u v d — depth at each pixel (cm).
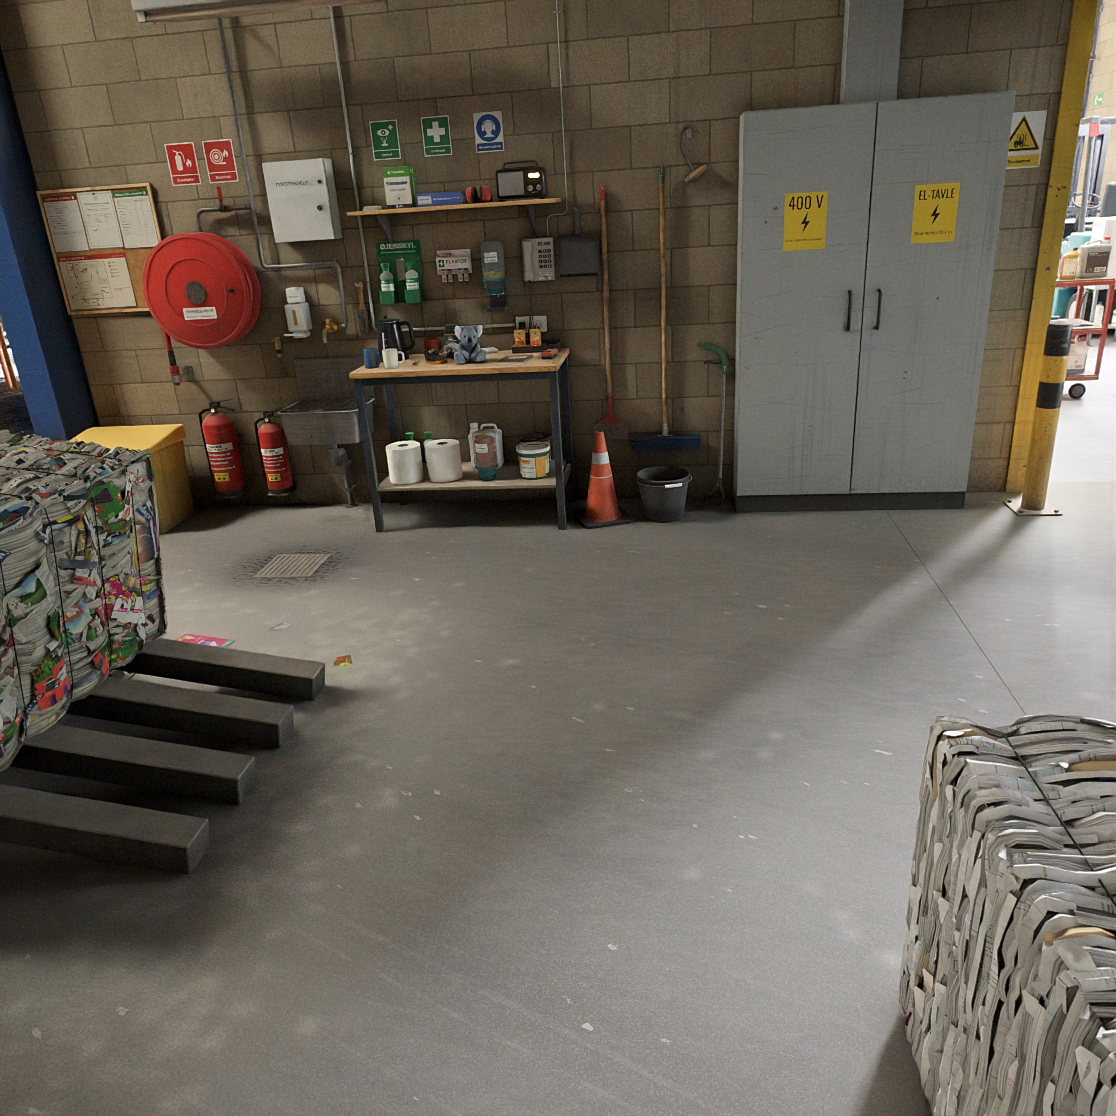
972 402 443.6
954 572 392.5
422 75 445.5
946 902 151.0
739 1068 176.6
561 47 432.8
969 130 398.3
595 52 431.8
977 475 487.2
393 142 459.1
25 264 508.4
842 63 417.9
